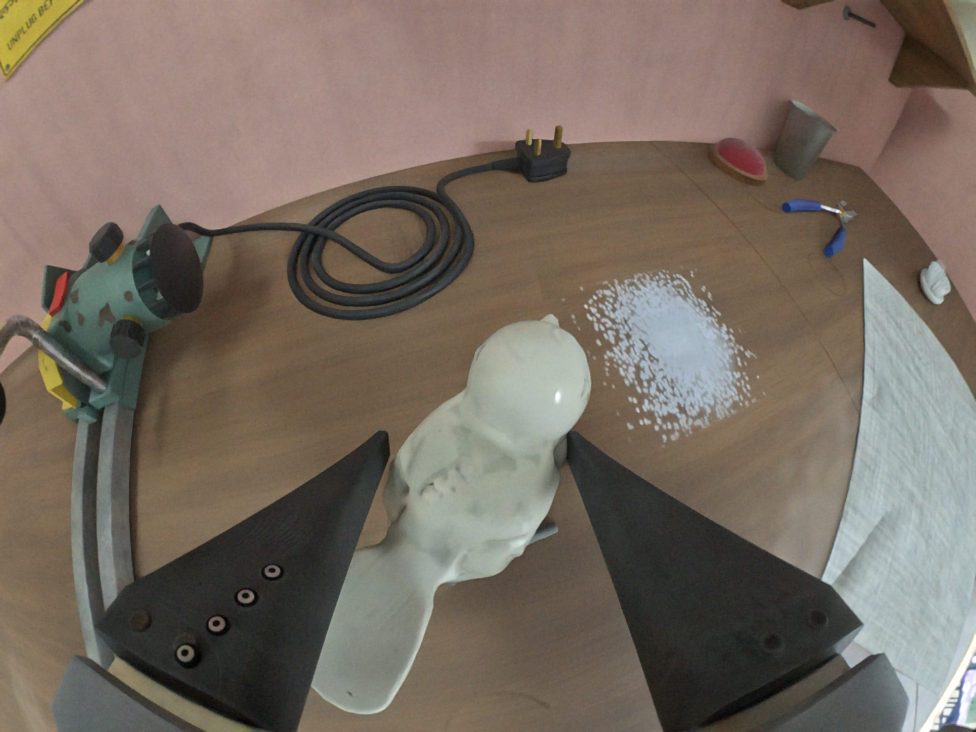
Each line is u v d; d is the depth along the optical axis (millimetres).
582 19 211
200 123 190
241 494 165
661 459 174
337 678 64
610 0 195
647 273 236
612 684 120
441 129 282
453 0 182
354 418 188
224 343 213
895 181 384
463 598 145
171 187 220
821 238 273
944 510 121
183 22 115
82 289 122
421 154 299
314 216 273
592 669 125
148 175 198
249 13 137
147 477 164
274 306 227
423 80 237
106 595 104
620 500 78
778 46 224
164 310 158
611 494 81
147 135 170
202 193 242
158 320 154
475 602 144
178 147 196
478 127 291
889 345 205
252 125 215
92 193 173
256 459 175
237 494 165
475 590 146
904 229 325
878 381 188
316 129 243
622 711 111
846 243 274
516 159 277
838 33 181
